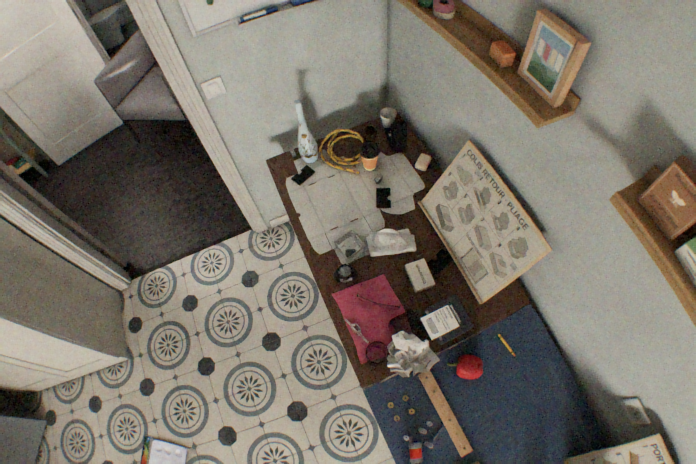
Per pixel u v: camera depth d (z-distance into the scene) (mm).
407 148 1457
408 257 1225
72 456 1608
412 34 1182
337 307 1167
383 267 1217
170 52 1075
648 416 665
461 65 999
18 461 1448
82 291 1711
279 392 1744
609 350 785
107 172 2666
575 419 885
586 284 820
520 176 955
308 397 1718
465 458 889
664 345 589
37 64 2079
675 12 353
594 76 572
